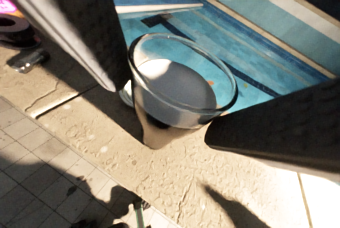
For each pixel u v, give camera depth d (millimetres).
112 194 751
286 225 186
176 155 188
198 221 149
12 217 577
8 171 655
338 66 1573
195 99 83
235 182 197
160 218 766
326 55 1558
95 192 729
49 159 741
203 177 183
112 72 54
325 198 248
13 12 209
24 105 155
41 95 169
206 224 150
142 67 82
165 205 147
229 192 184
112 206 720
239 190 191
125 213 723
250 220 171
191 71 102
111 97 206
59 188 686
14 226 565
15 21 189
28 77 177
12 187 629
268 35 1539
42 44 219
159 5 913
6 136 732
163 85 80
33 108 157
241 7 1645
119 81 63
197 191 169
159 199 148
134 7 725
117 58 51
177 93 80
